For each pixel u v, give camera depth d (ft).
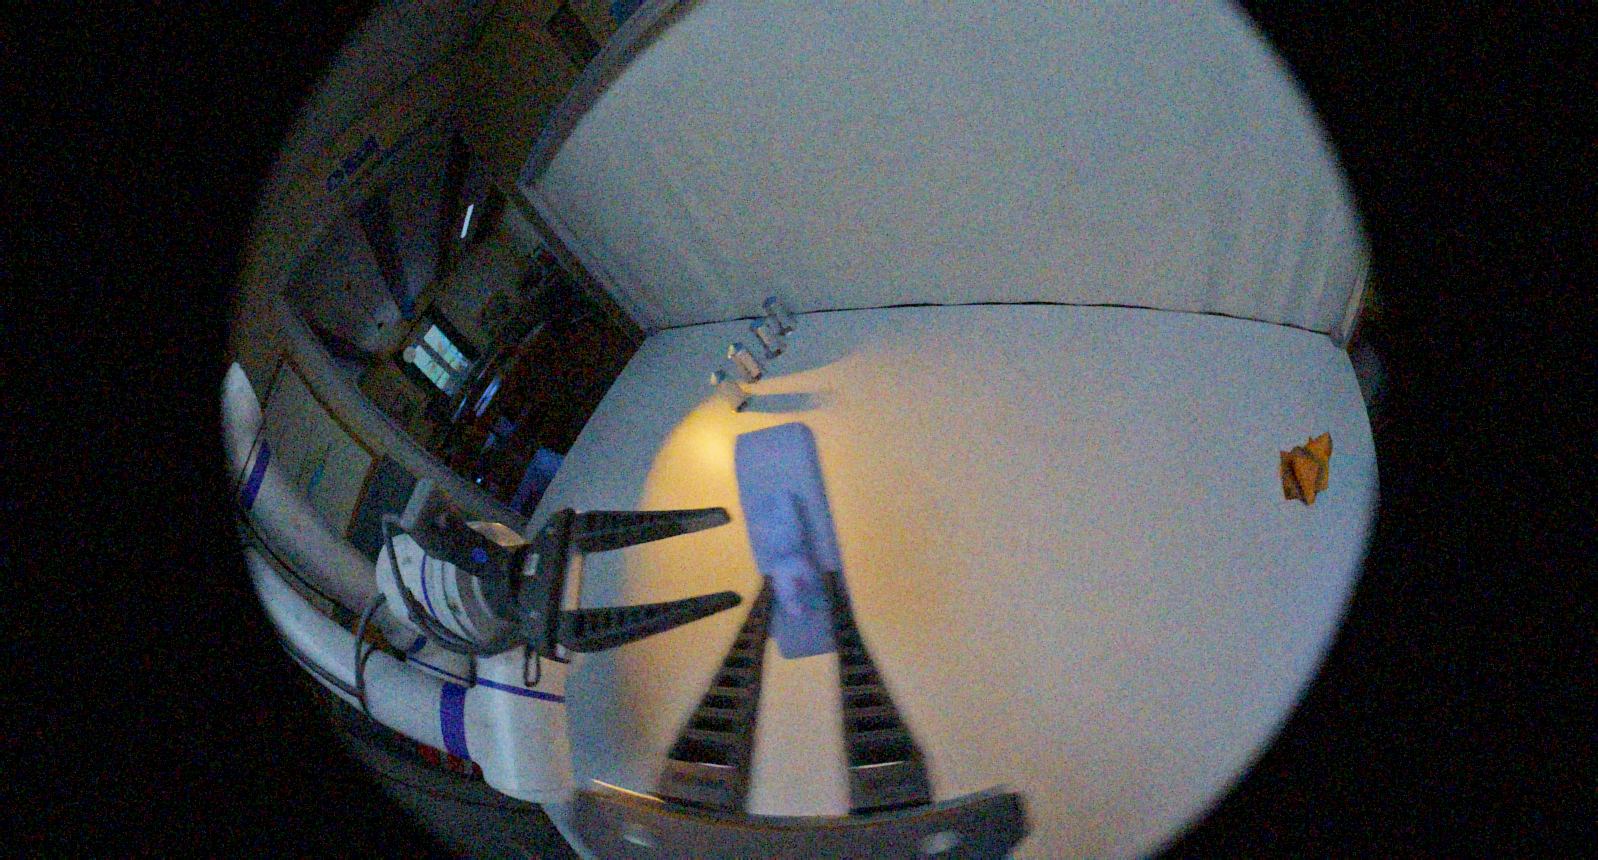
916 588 1.157
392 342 5.090
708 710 0.243
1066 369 1.387
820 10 0.885
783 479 0.564
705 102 1.433
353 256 3.133
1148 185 0.875
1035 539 1.058
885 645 1.064
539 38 1.406
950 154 1.281
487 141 2.398
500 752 0.358
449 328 13.083
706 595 0.519
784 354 2.377
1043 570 0.976
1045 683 0.722
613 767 0.947
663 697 1.196
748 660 0.324
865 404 1.814
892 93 1.132
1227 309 0.958
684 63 1.239
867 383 1.896
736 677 0.295
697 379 2.677
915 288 2.027
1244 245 0.674
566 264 4.037
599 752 1.022
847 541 1.401
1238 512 0.596
